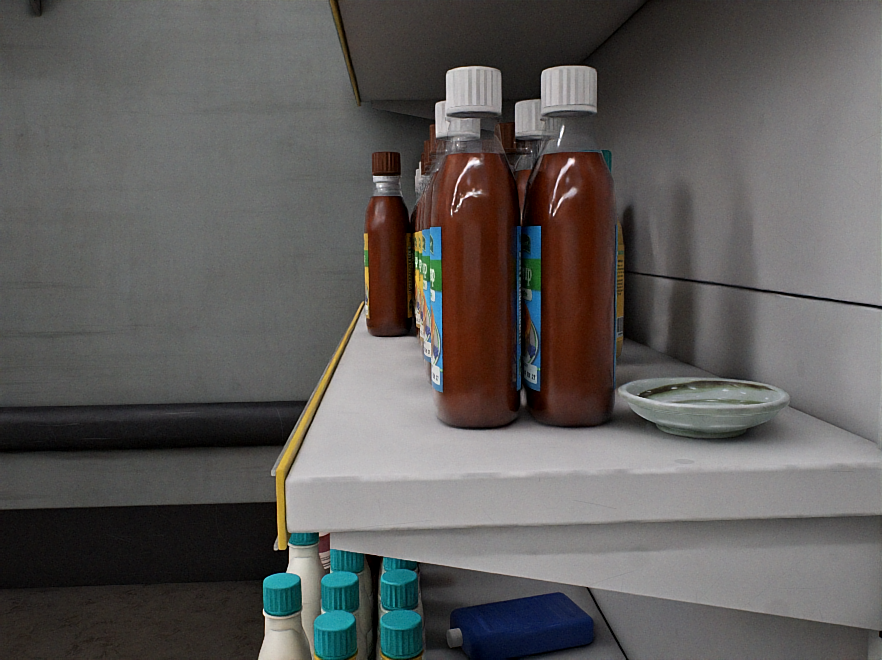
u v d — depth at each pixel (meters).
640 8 0.884
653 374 0.689
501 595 1.156
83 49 1.440
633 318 0.929
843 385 0.495
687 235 0.754
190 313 1.501
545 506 0.407
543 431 0.490
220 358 1.513
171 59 1.451
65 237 1.473
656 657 0.866
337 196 1.494
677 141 0.776
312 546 0.907
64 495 1.524
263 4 1.450
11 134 1.448
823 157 0.513
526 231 0.510
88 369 1.501
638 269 0.907
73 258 1.478
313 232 1.498
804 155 0.537
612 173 1.008
